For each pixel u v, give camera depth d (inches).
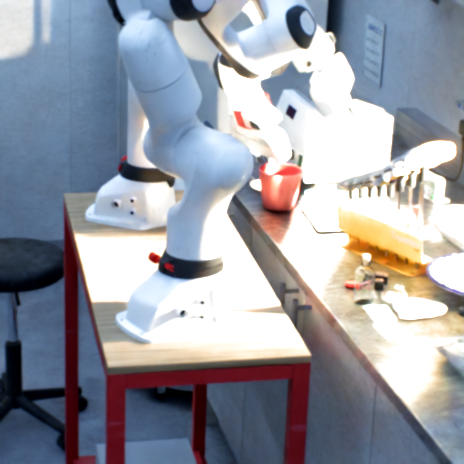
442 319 98.80
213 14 94.06
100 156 197.81
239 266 109.53
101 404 159.48
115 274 106.73
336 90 104.60
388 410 92.67
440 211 123.42
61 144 195.56
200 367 91.83
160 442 131.28
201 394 135.65
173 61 87.93
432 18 143.33
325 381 106.44
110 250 111.97
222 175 90.71
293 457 96.01
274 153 121.76
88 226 117.56
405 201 125.91
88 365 169.68
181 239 94.91
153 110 89.88
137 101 112.13
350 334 95.50
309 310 109.71
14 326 148.57
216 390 144.76
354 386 99.53
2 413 148.60
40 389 153.96
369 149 129.21
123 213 118.38
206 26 96.25
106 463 93.37
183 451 129.73
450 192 129.20
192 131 93.29
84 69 192.57
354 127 127.97
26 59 189.81
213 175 90.88
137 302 95.77
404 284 105.32
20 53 189.29
